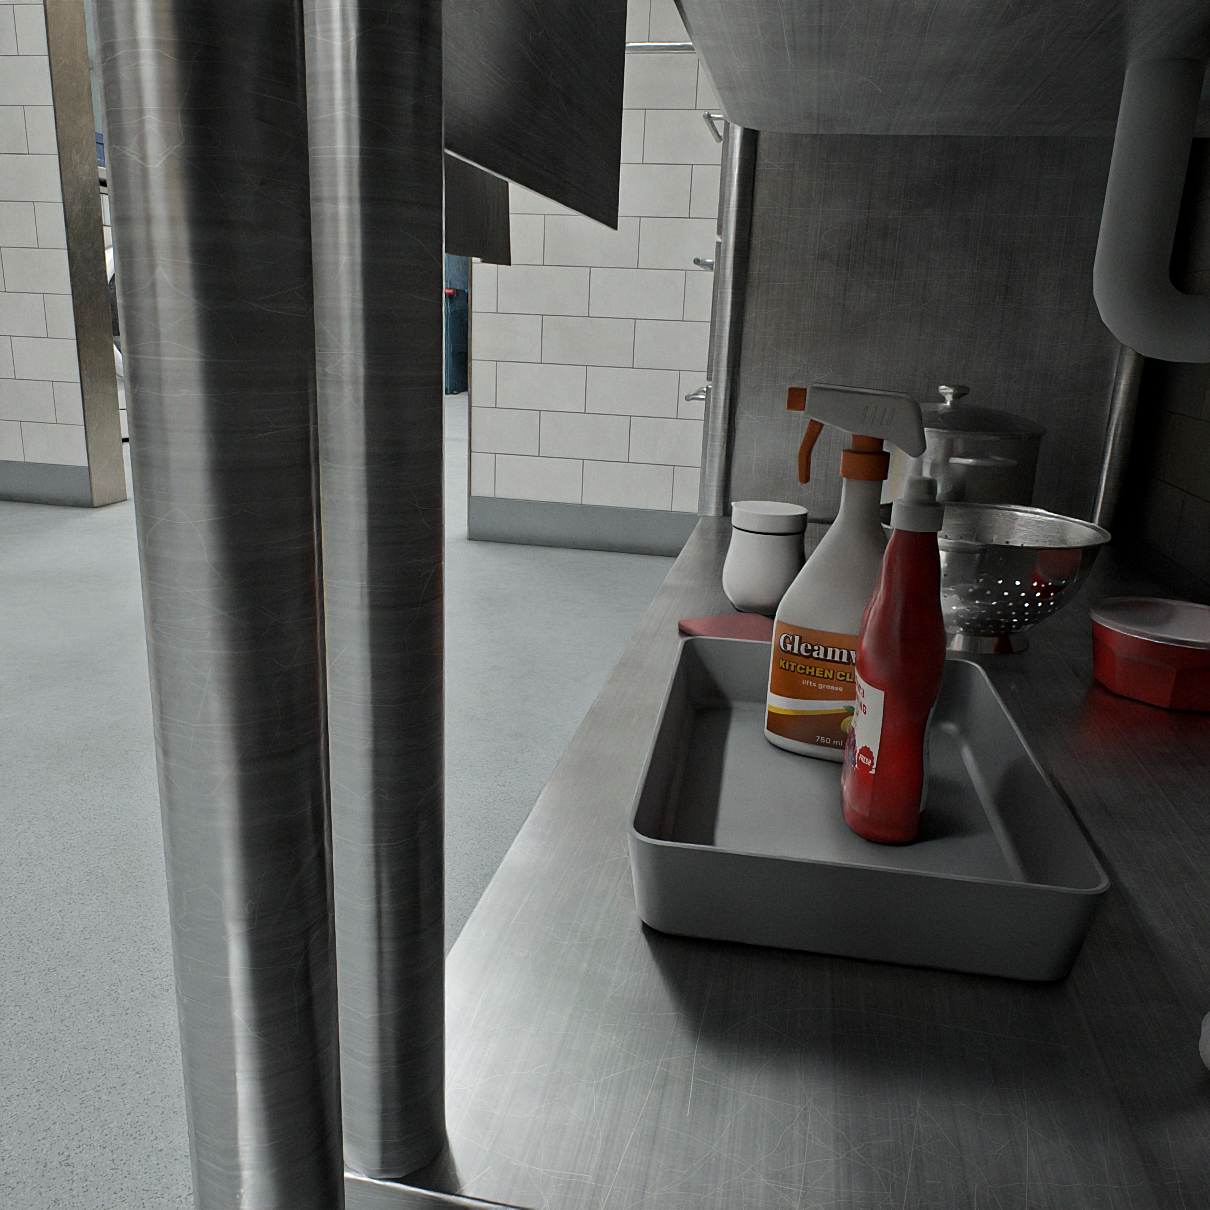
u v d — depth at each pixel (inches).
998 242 61.05
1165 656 34.89
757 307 64.68
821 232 62.81
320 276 11.81
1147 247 20.65
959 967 20.31
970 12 17.39
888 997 19.71
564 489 89.28
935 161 60.57
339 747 13.40
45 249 92.90
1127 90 20.46
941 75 21.78
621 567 84.36
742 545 44.42
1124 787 29.35
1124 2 16.53
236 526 8.97
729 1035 18.48
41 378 96.40
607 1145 15.91
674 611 45.08
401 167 11.46
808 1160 15.79
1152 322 21.01
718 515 67.41
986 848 25.23
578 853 24.50
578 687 56.81
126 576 75.35
